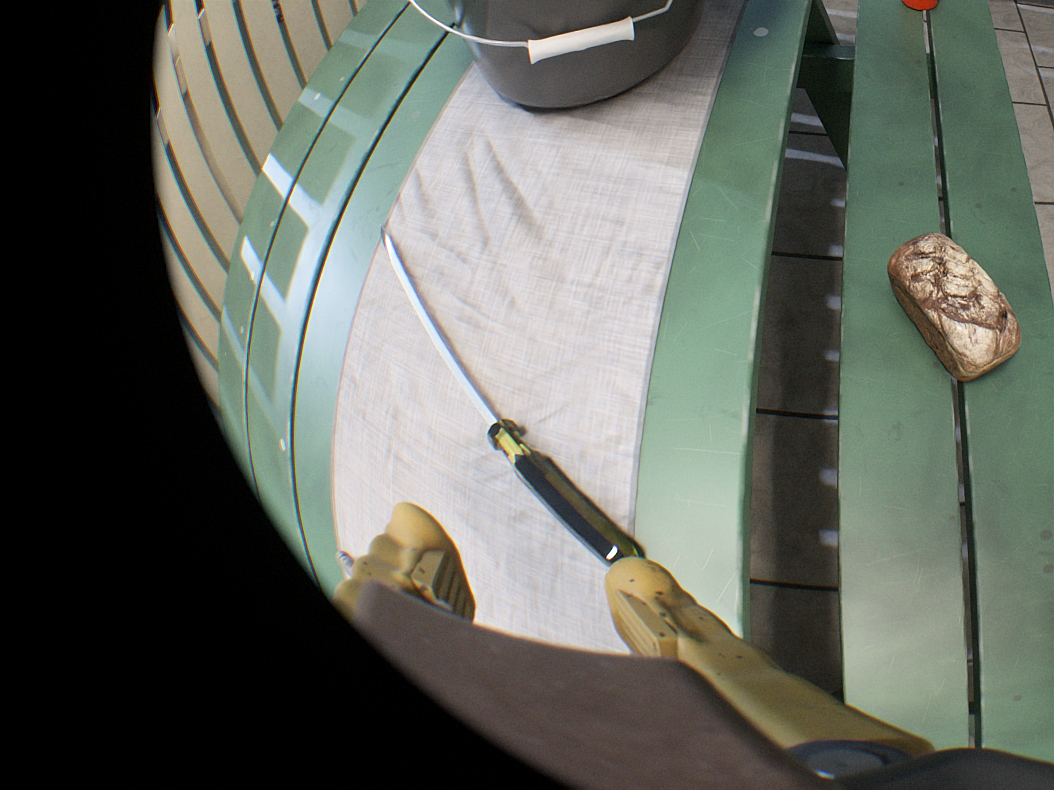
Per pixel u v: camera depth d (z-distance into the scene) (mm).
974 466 518
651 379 281
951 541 448
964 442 552
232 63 263
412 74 417
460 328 260
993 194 805
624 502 217
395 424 182
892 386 582
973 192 804
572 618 143
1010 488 499
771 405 928
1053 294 1183
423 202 319
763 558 694
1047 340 644
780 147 431
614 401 263
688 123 431
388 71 412
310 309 201
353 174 310
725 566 204
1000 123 914
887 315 648
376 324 229
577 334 288
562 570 168
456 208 326
